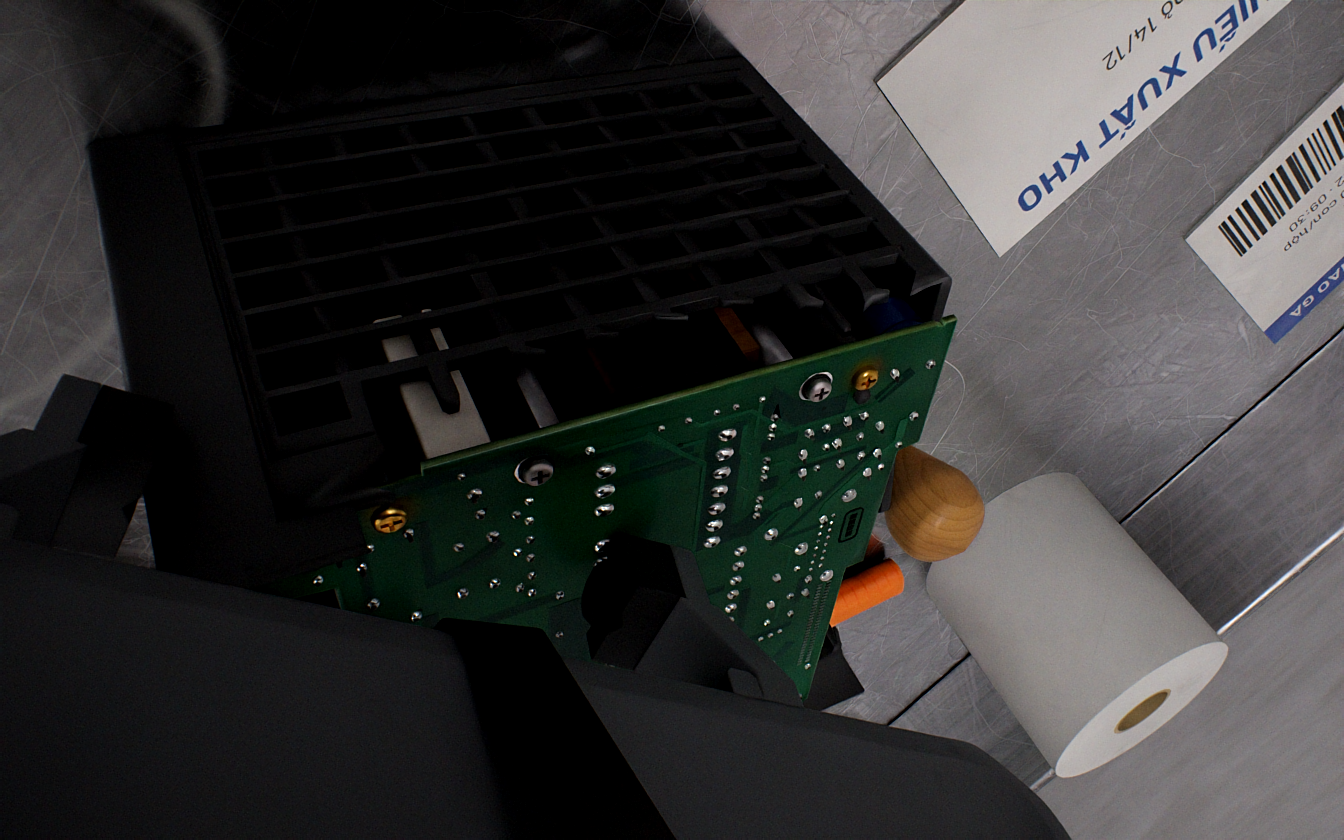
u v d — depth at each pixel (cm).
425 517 17.3
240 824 10.1
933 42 30.0
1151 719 50.9
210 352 17.5
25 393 23.8
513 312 28.7
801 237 22.1
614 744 12.7
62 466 14.0
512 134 23.3
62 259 22.3
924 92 31.1
